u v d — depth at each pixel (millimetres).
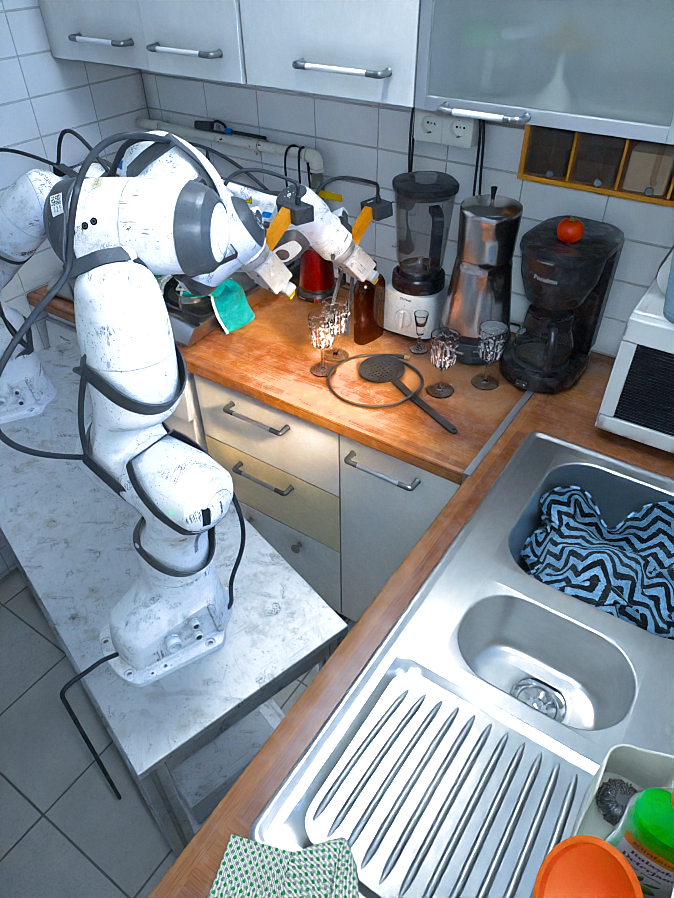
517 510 1212
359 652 990
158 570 956
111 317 704
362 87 1286
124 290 699
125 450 855
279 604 1125
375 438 1393
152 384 764
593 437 1377
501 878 763
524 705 918
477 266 1456
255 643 1066
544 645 1084
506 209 1387
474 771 857
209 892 749
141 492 831
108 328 710
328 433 1504
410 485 1399
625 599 1132
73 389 1635
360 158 1715
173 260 742
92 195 726
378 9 1187
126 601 1030
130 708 983
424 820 812
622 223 1434
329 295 1845
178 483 818
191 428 1836
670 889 655
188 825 1086
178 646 1018
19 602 2157
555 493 1316
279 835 794
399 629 1015
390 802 829
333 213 1498
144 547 927
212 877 762
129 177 747
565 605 1048
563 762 864
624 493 1299
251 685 1009
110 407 772
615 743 876
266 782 845
